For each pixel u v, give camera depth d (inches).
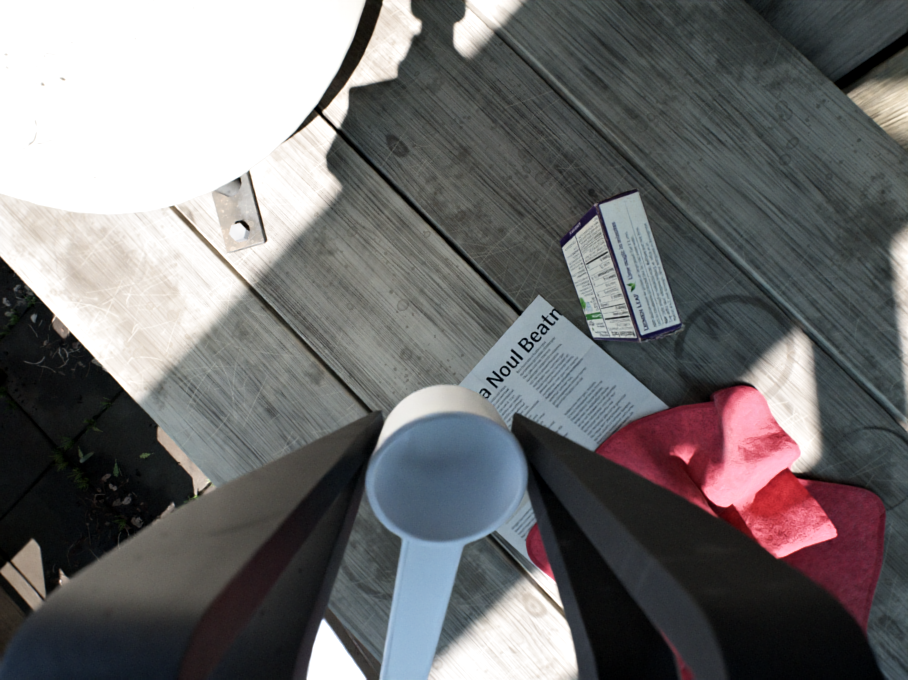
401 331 10.51
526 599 10.39
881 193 9.63
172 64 5.44
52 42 4.47
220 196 10.62
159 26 4.98
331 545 3.02
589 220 7.76
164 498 44.53
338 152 10.56
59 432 45.33
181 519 2.03
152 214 10.97
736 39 9.81
